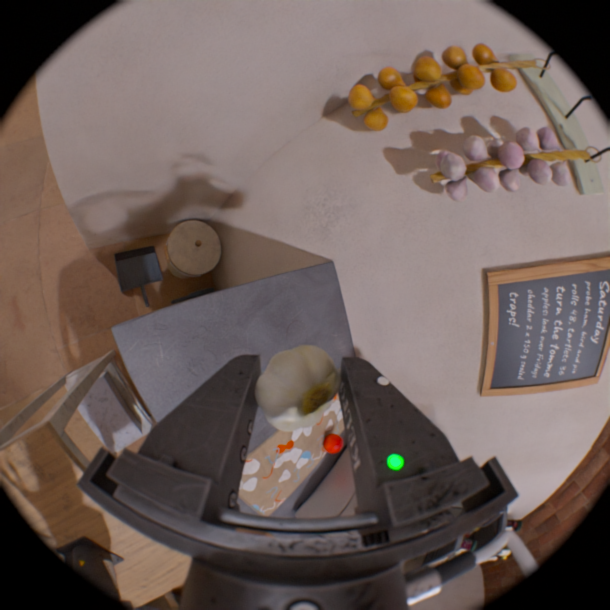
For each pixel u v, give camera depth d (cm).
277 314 37.5
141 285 75.2
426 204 35.4
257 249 76.7
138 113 18.0
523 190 18.8
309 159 49.6
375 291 50.8
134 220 59.4
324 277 51.1
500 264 27.9
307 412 8.2
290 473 33.7
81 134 11.9
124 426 45.7
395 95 20.7
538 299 22.0
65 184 18.9
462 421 40.6
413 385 50.2
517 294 25.8
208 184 62.1
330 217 52.4
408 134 30.8
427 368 46.1
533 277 21.8
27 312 26.5
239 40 11.5
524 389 25.5
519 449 25.4
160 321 21.2
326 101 34.1
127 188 39.3
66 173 16.6
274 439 32.5
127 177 34.9
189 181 54.6
